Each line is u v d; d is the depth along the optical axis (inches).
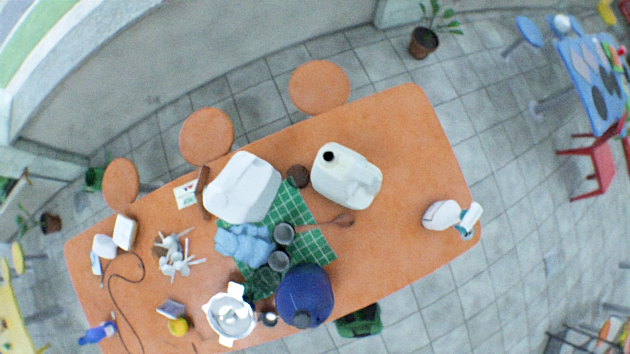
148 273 32.23
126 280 32.06
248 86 66.36
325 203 33.22
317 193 33.37
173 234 32.46
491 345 56.64
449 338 57.68
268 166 26.46
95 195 63.51
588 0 65.71
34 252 61.00
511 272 59.39
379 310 51.27
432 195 33.15
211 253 32.60
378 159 33.78
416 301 59.38
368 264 32.24
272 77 66.56
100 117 52.86
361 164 23.99
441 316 58.63
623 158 62.66
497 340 56.75
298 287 23.41
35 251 61.06
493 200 62.03
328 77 47.82
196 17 42.60
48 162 46.70
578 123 64.70
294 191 33.38
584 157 63.06
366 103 34.69
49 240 61.70
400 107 34.59
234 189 23.04
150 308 31.57
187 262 32.45
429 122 34.32
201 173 31.64
